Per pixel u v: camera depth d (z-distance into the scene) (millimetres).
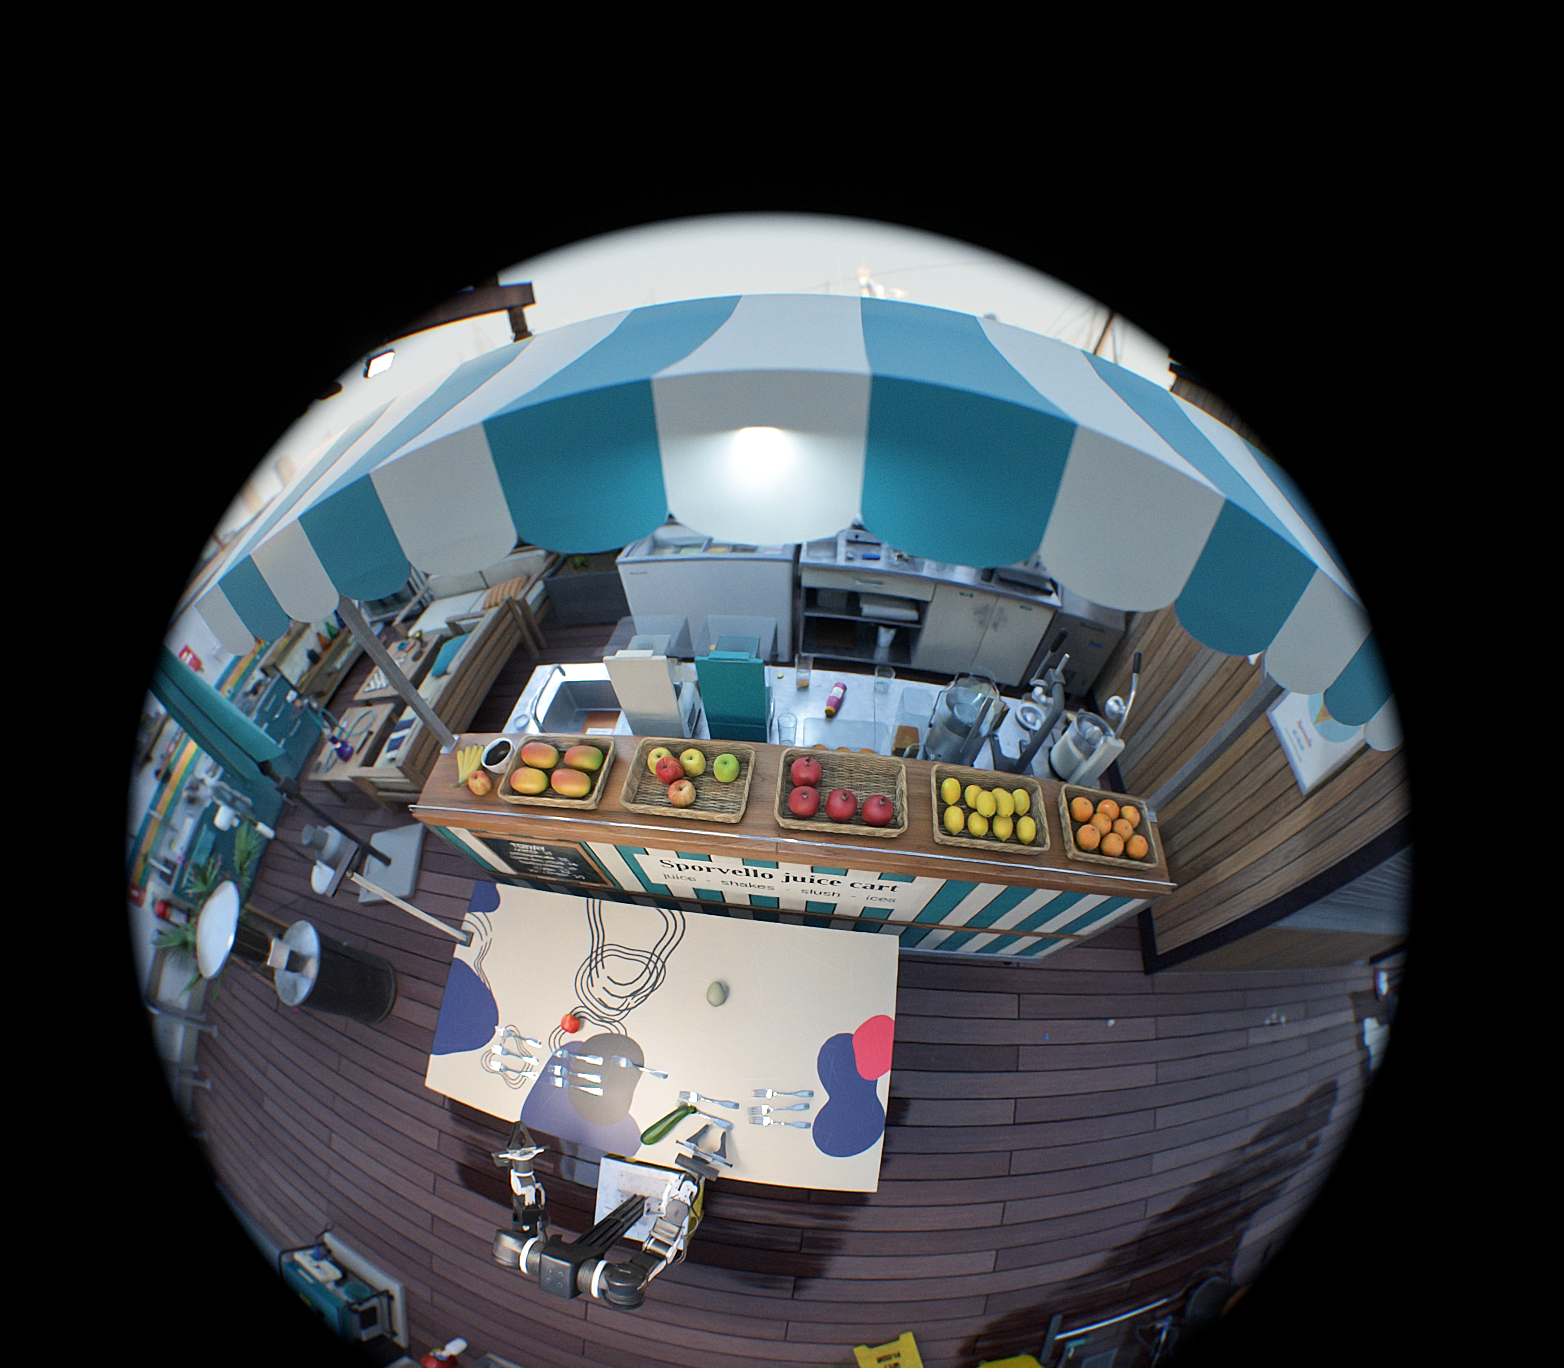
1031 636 2468
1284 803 1177
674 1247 957
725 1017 1406
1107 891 1196
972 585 2223
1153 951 2076
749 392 282
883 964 1465
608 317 407
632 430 317
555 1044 1365
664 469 358
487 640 2656
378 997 2028
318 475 401
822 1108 1279
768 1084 1315
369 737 2519
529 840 1394
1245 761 1423
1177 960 1856
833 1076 1320
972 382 267
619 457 343
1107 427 252
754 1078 1324
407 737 2222
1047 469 292
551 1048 1346
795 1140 1238
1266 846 1290
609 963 1484
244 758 1222
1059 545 360
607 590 3116
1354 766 760
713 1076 1328
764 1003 1423
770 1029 1388
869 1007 1407
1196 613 360
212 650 1799
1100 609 2273
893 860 1214
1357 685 288
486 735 1458
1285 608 283
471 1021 1389
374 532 376
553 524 412
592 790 1328
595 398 281
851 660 2989
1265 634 329
